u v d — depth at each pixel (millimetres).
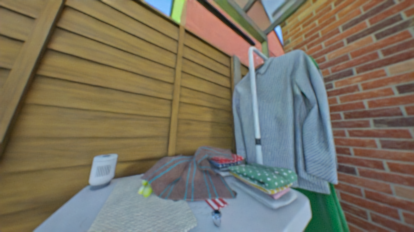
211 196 276
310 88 400
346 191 730
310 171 377
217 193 291
